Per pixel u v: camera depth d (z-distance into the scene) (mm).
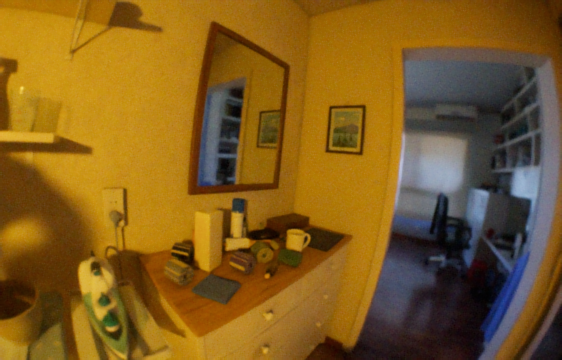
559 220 417
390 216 1040
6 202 298
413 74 2788
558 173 440
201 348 412
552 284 380
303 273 741
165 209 756
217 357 457
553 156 487
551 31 334
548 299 375
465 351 864
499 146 2230
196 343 405
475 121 2780
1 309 153
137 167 653
